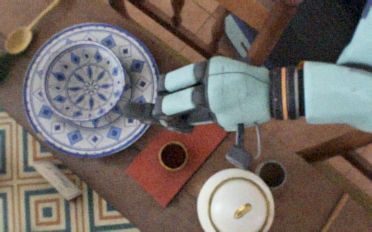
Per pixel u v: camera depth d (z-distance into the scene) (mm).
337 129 1359
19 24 640
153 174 589
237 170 522
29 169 595
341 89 337
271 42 571
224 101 362
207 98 364
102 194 591
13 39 627
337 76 346
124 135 588
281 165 572
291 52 1136
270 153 603
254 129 610
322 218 585
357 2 1147
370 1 299
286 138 1353
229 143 605
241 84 356
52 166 587
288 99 363
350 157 730
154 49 633
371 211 872
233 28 1221
